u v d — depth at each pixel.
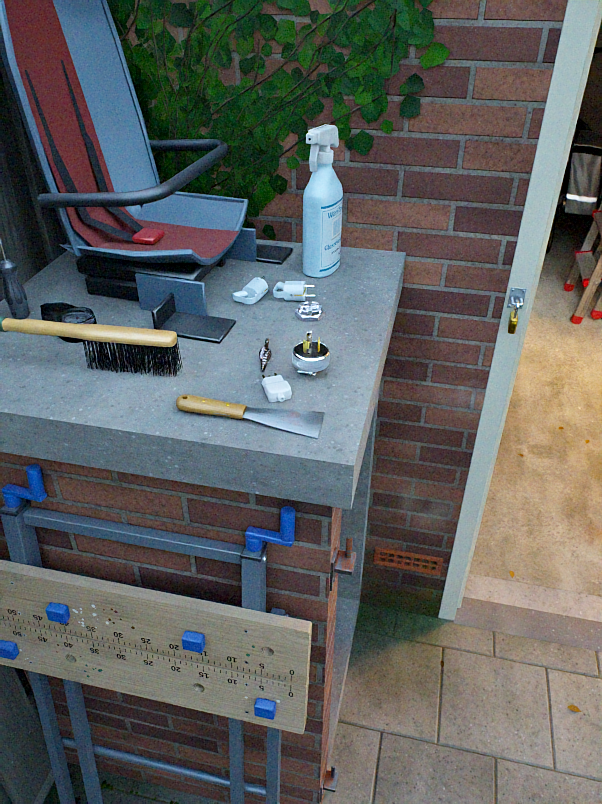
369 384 0.984
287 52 1.209
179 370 1.003
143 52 1.266
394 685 1.872
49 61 1.123
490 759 1.704
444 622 2.041
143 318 1.152
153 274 1.163
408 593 2.015
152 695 1.147
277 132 1.296
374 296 1.219
